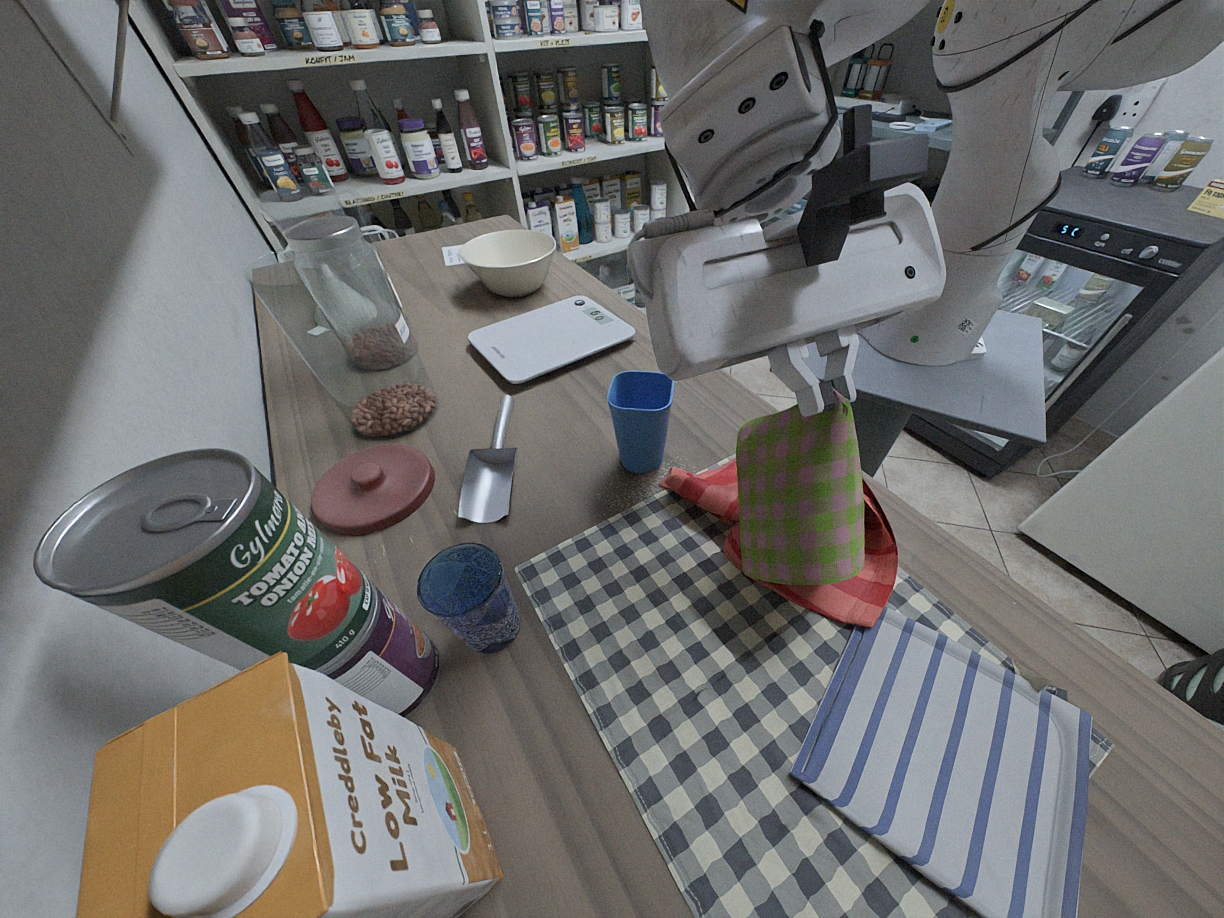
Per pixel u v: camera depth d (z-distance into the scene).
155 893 0.109
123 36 0.531
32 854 0.157
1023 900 0.245
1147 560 1.197
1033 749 0.292
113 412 0.310
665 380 0.438
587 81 1.759
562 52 1.658
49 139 0.406
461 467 0.495
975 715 0.306
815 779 0.285
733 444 0.510
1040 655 0.342
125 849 0.125
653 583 0.390
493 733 0.315
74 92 0.509
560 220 1.781
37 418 0.248
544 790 0.291
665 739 0.308
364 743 0.181
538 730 0.315
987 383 0.576
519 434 0.530
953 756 0.291
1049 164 0.444
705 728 0.313
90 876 0.122
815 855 0.265
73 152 0.438
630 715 0.319
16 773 0.164
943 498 1.598
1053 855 0.257
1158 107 1.286
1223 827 0.271
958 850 0.260
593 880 0.261
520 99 1.576
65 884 0.162
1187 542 1.112
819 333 0.259
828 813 0.279
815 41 0.224
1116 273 1.124
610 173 2.037
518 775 0.297
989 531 1.497
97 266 0.380
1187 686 1.042
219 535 0.167
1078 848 0.259
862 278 0.261
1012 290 1.514
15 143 0.352
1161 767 0.292
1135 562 1.221
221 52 1.077
